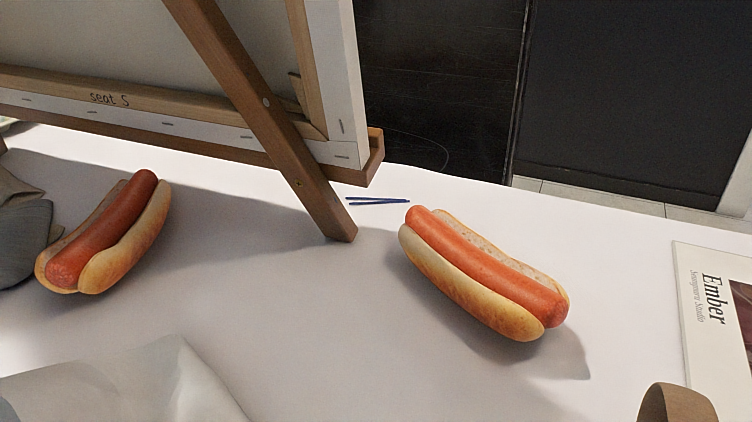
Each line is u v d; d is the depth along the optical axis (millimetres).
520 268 299
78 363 234
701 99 1646
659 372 269
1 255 313
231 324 297
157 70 354
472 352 280
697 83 1628
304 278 334
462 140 770
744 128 1639
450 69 742
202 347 281
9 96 417
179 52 334
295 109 321
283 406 250
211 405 227
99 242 310
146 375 256
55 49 378
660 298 319
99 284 295
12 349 279
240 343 285
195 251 356
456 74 741
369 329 295
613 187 1897
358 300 316
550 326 261
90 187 435
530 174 2004
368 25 767
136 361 261
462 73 737
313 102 301
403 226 331
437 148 788
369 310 308
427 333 292
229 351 279
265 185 438
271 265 345
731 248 366
